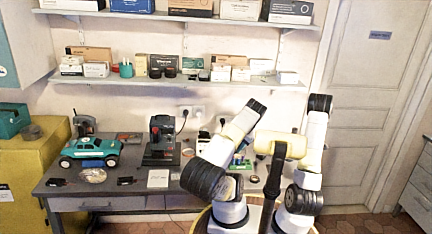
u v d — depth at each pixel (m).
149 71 1.544
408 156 2.311
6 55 1.198
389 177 2.378
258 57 1.764
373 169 2.475
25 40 1.309
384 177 2.419
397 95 2.138
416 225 2.480
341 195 2.582
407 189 2.374
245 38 1.698
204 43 1.684
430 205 2.143
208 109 1.894
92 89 1.737
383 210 2.579
